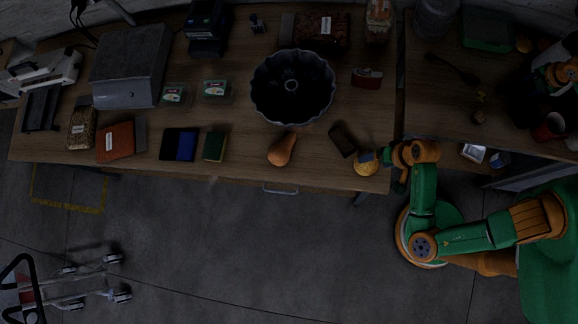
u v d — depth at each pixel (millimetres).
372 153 734
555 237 427
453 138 836
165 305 1996
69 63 1105
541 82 602
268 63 900
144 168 1060
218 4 899
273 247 1854
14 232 2415
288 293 1819
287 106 936
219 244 1931
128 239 2088
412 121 866
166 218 2025
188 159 1005
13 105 2546
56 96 1132
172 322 1979
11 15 1024
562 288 407
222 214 1937
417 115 863
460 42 836
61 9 1034
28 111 1176
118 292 2089
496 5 737
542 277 467
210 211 1956
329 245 1782
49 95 1137
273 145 958
